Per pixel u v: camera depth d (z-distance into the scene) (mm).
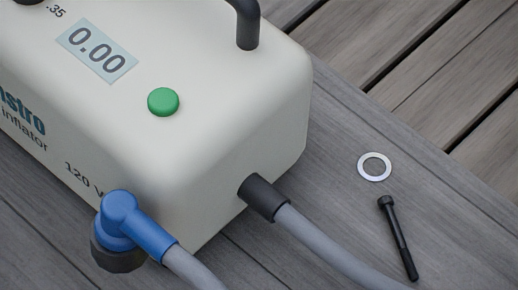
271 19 2127
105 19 1139
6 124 1213
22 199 1223
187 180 1078
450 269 1199
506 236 1217
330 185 1240
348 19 2130
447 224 1222
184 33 1134
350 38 2111
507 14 2144
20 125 1191
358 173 1247
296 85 1127
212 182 1110
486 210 1231
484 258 1205
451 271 1198
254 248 1204
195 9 1147
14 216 1214
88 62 1115
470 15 2141
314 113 1280
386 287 1145
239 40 1120
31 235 1204
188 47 1126
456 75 2081
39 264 1190
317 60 1311
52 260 1192
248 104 1102
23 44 1125
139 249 1102
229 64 1119
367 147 1262
